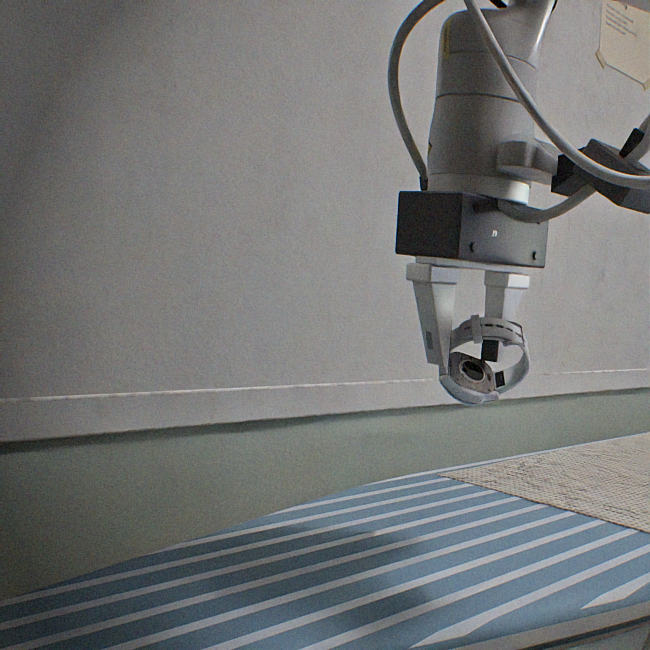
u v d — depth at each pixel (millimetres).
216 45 629
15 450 539
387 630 392
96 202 567
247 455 683
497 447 958
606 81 1081
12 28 517
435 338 474
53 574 565
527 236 500
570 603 443
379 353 794
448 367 508
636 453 949
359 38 741
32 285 539
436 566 494
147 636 371
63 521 568
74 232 557
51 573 564
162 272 610
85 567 583
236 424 672
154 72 592
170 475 629
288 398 705
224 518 671
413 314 828
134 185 588
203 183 631
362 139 754
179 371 628
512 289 528
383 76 768
